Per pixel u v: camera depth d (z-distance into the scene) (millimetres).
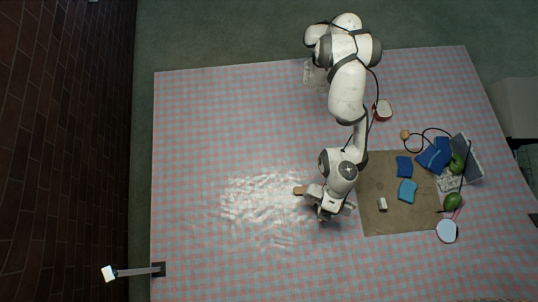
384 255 1249
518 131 1625
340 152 1052
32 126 1171
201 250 1259
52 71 1343
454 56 1625
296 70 1590
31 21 1241
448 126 1466
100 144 1749
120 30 2243
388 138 1444
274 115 1492
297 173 1380
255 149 1425
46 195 1207
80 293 1335
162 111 1502
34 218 1119
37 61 1243
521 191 1343
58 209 1275
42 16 1312
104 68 1911
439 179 1338
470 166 1297
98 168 1691
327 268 1232
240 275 1223
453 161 1305
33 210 1119
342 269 1230
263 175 1377
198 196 1343
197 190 1353
